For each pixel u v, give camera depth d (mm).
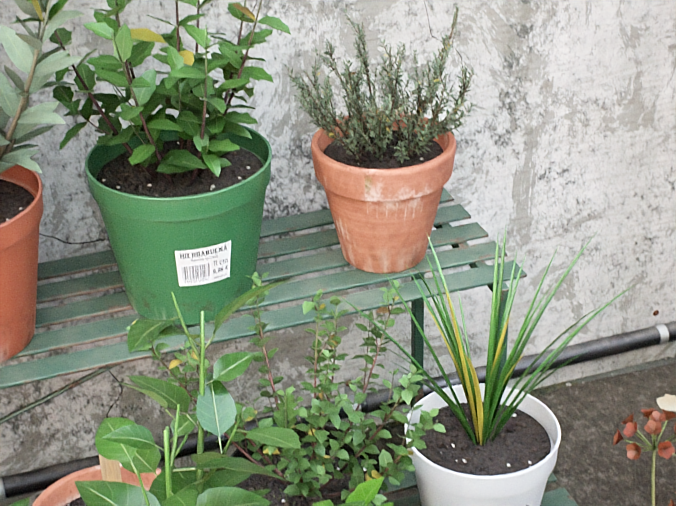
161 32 1363
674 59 1597
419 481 1221
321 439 1092
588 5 1519
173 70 1109
